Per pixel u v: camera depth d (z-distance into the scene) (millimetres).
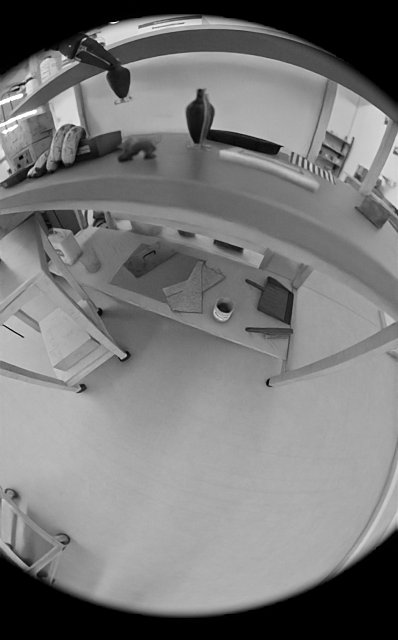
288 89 182
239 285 972
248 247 1022
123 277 983
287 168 186
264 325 854
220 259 1068
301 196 157
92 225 1535
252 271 1029
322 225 127
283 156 363
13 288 256
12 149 330
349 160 1842
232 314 882
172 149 255
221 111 393
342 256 139
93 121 502
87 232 1229
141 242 1140
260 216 155
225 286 966
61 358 620
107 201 256
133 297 921
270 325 855
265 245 227
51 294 336
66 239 895
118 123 522
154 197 182
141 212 259
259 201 141
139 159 209
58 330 680
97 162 228
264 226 163
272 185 162
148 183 166
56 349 637
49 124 327
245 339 818
